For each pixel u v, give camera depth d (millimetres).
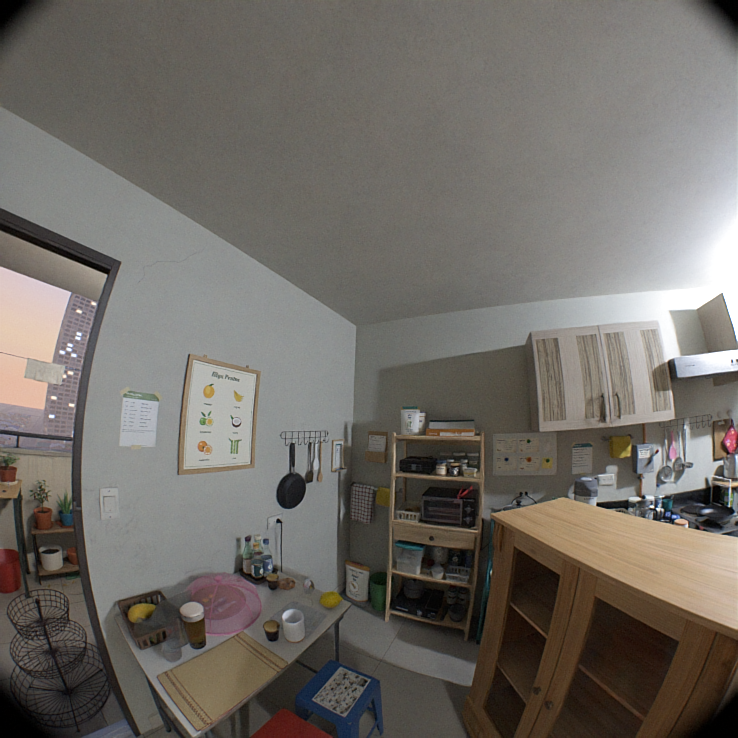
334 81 480
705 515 610
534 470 1477
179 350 936
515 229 1027
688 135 319
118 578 519
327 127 627
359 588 1647
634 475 1134
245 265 1285
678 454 994
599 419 1127
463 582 1264
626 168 554
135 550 615
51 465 1123
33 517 873
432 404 1931
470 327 1919
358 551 1905
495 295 1686
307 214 1024
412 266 1420
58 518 1058
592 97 382
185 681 323
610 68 283
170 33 257
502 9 249
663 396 949
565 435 1439
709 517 583
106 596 452
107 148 504
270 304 1452
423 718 580
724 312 789
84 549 452
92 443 578
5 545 592
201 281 1041
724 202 435
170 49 297
